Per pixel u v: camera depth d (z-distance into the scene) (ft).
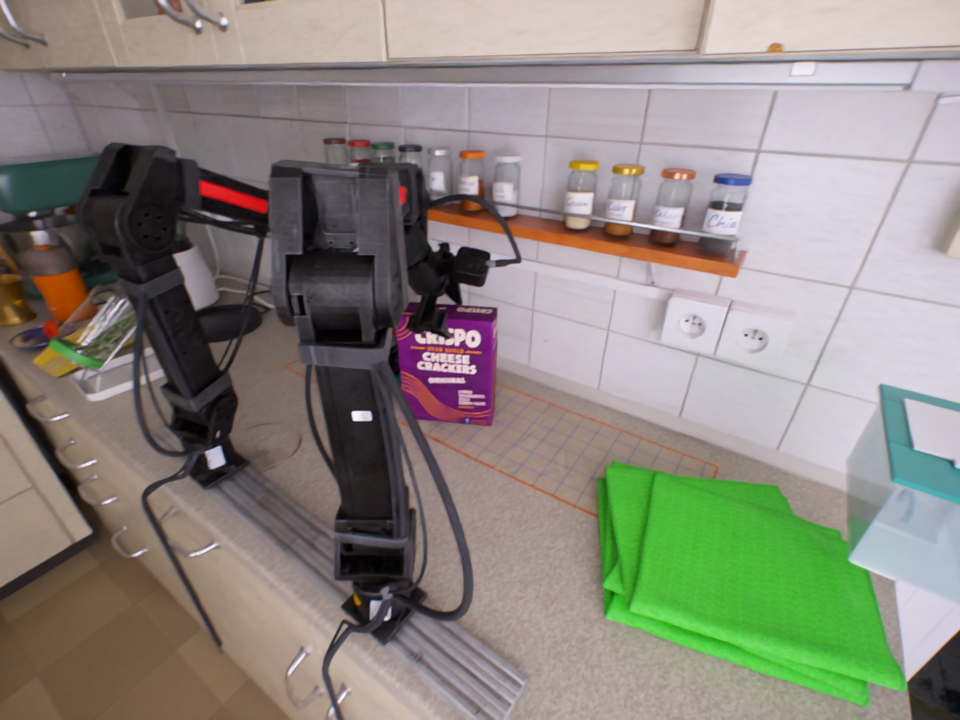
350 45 1.566
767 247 2.068
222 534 2.063
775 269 2.087
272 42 1.758
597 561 1.958
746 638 1.535
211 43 1.952
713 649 1.615
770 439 2.433
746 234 2.092
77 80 3.351
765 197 1.993
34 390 3.824
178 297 1.871
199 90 3.886
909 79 1.078
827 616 1.605
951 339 1.848
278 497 2.176
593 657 1.629
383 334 1.170
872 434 2.152
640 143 2.184
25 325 3.810
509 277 2.925
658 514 1.966
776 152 1.913
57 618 4.667
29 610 4.736
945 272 1.774
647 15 1.073
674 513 1.976
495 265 2.023
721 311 2.170
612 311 2.629
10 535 4.532
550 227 2.432
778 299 2.132
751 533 1.902
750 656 1.589
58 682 4.170
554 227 2.432
